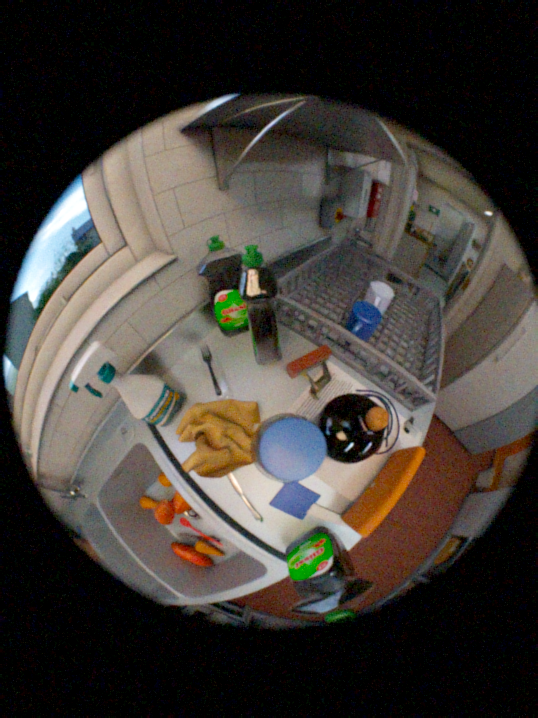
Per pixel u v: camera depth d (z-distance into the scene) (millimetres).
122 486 310
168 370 420
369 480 270
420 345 427
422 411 331
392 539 574
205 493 298
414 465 189
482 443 570
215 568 251
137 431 332
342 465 295
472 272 542
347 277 597
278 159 210
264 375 405
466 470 683
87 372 134
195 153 104
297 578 89
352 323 383
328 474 289
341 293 532
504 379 320
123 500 303
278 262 506
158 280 269
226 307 371
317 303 513
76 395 191
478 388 566
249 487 282
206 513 245
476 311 652
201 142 84
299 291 546
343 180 380
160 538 275
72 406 182
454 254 1941
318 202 429
